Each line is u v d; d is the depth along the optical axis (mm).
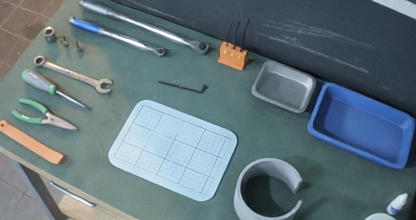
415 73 1031
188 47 1220
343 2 977
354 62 1097
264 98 1110
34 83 1123
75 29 1242
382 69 1071
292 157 1066
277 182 1033
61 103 1120
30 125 1085
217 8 1161
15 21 2395
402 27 952
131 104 1125
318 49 1118
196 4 1181
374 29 993
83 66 1179
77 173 1027
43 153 1042
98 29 1215
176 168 1040
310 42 1113
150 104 1123
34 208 1864
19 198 1883
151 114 1109
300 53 1156
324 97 1136
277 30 1131
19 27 2373
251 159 1061
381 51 1031
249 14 1130
